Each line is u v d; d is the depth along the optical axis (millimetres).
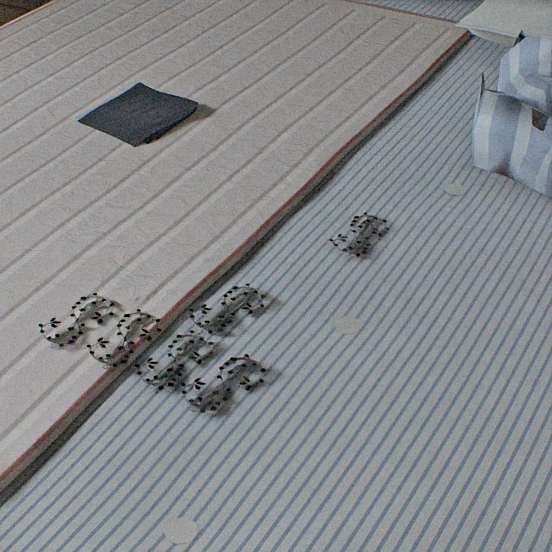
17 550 762
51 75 1460
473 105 1382
